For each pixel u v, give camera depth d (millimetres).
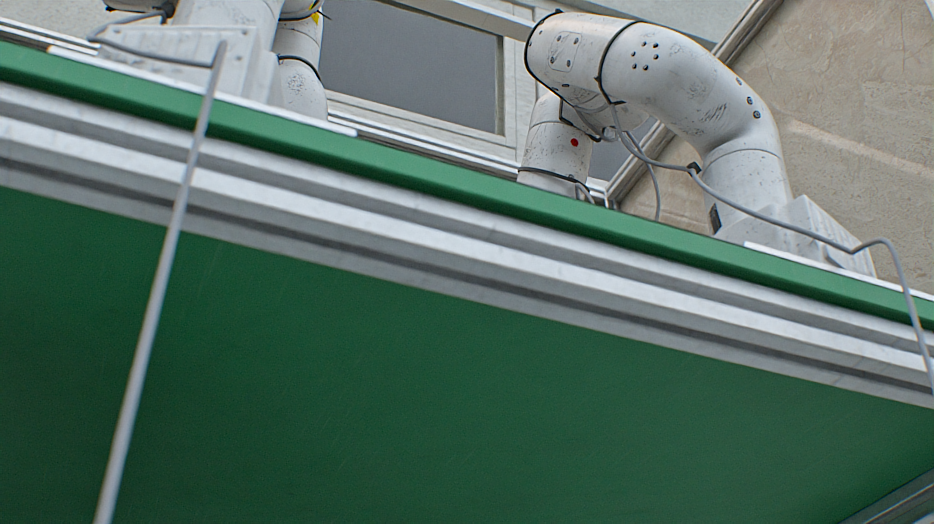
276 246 597
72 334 757
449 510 1011
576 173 1136
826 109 1340
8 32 1568
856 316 716
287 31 1053
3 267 689
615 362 780
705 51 908
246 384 813
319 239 602
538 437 881
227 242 664
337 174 603
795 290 702
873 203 1199
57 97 554
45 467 949
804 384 807
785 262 704
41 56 555
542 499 987
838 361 697
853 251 748
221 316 734
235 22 732
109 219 645
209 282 700
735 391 816
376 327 743
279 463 929
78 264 685
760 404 833
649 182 1799
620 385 808
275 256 675
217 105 585
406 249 598
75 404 846
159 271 463
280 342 761
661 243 665
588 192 1162
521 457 913
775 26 1519
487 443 891
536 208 638
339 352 771
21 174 547
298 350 770
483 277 635
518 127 2143
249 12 748
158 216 575
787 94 1441
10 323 746
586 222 648
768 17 1540
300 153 595
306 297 713
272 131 589
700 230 1583
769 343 678
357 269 614
